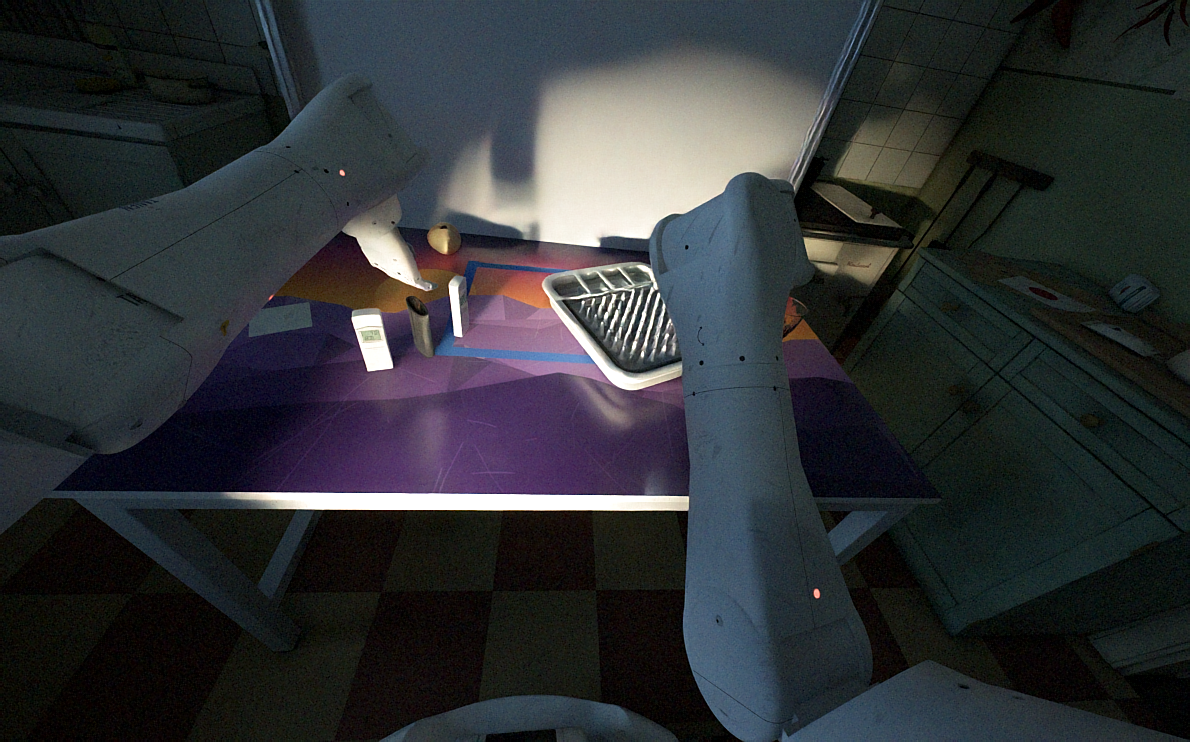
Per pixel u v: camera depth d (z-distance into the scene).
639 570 1.256
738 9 0.884
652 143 1.049
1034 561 1.009
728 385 0.286
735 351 0.290
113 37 1.367
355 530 1.227
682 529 1.379
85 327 0.197
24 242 0.196
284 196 0.300
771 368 0.288
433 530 1.259
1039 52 1.551
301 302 0.832
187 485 0.522
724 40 0.918
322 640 1.017
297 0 0.824
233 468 0.548
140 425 0.217
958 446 1.210
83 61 1.488
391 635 1.044
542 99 0.967
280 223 0.294
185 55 1.510
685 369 0.319
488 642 1.062
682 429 0.716
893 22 1.564
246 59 1.528
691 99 0.990
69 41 1.451
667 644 1.116
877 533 0.779
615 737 0.690
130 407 0.203
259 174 0.295
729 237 0.288
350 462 0.579
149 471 0.529
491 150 1.032
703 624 0.276
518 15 0.864
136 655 0.947
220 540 1.154
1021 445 1.053
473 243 1.130
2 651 0.921
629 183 1.111
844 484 0.675
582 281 0.911
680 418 0.736
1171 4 1.220
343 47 0.878
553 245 1.191
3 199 1.309
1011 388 1.079
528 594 1.161
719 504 0.276
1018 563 1.042
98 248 0.214
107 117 1.179
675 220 0.349
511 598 1.148
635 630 1.131
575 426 0.687
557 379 0.767
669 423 0.722
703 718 1.007
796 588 0.250
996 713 0.164
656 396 0.770
